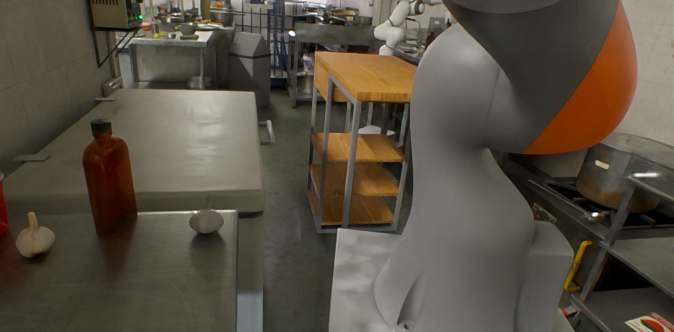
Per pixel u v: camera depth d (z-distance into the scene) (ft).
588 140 1.401
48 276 2.006
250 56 14.036
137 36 9.733
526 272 1.752
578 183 6.760
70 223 2.451
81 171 3.116
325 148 6.898
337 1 28.433
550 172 9.533
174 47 10.911
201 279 2.080
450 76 1.467
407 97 4.831
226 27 15.453
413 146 1.738
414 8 10.058
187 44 9.986
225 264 2.209
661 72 6.954
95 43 5.512
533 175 9.216
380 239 2.590
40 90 4.053
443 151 1.606
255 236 3.207
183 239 2.392
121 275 2.057
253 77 14.399
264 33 21.407
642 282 6.076
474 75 1.404
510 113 1.366
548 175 9.290
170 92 5.586
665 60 6.887
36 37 3.984
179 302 1.915
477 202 1.609
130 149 3.597
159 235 2.410
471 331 1.702
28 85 3.829
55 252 2.184
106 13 5.330
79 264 2.109
